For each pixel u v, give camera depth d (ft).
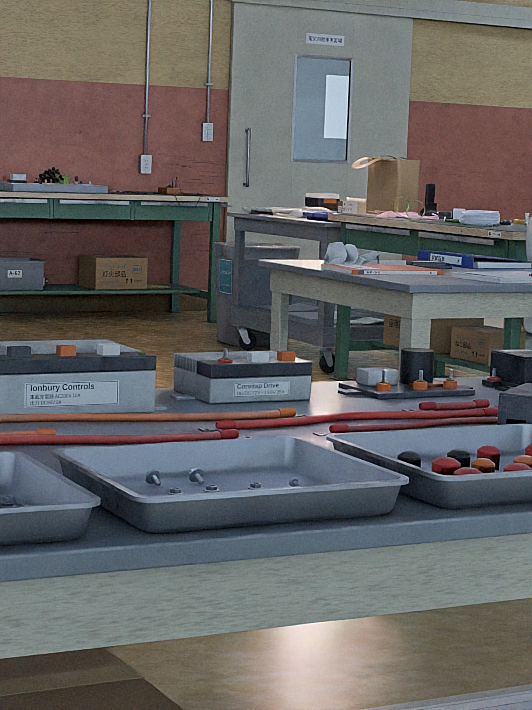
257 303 28.678
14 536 4.133
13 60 32.292
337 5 35.252
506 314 14.234
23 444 5.581
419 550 4.754
